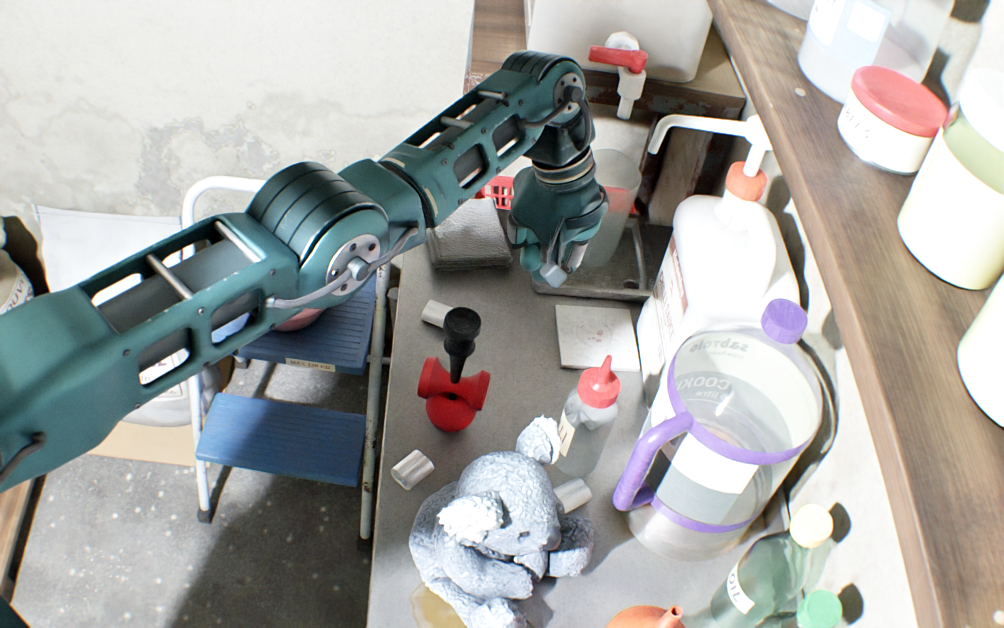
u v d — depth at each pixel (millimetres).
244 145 1649
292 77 1533
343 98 1573
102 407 482
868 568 725
